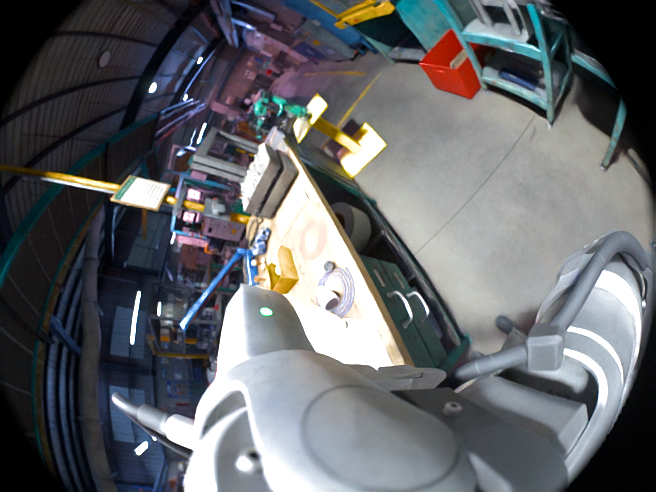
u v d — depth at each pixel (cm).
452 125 100.5
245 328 6.8
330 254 59.6
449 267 99.3
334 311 53.9
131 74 195.4
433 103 112.4
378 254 120.8
